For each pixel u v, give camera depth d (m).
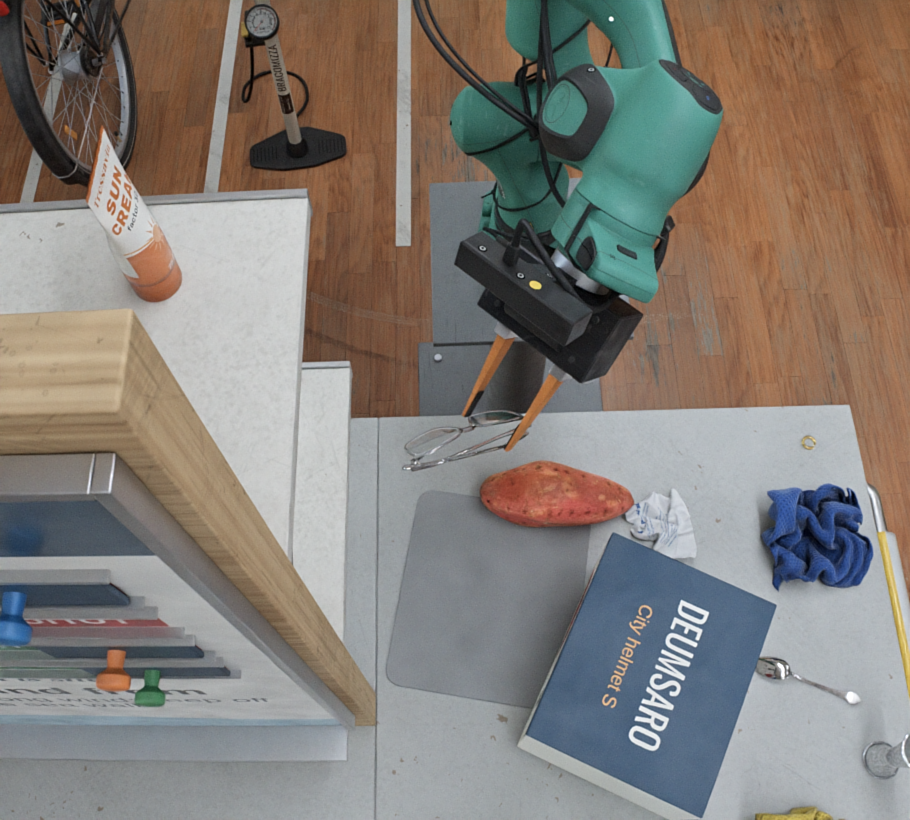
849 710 1.103
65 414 0.302
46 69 2.811
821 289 2.380
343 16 2.856
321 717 0.936
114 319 0.315
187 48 2.822
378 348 2.345
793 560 1.153
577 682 0.985
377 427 1.285
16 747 1.000
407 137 2.633
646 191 0.777
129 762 1.104
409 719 1.118
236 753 0.992
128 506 0.339
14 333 0.314
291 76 2.753
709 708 0.971
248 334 0.681
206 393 0.662
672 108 0.747
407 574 1.192
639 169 0.768
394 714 1.121
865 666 1.124
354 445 1.274
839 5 2.825
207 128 2.677
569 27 1.184
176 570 0.413
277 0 2.899
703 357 2.306
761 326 2.338
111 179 0.601
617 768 0.948
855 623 1.148
